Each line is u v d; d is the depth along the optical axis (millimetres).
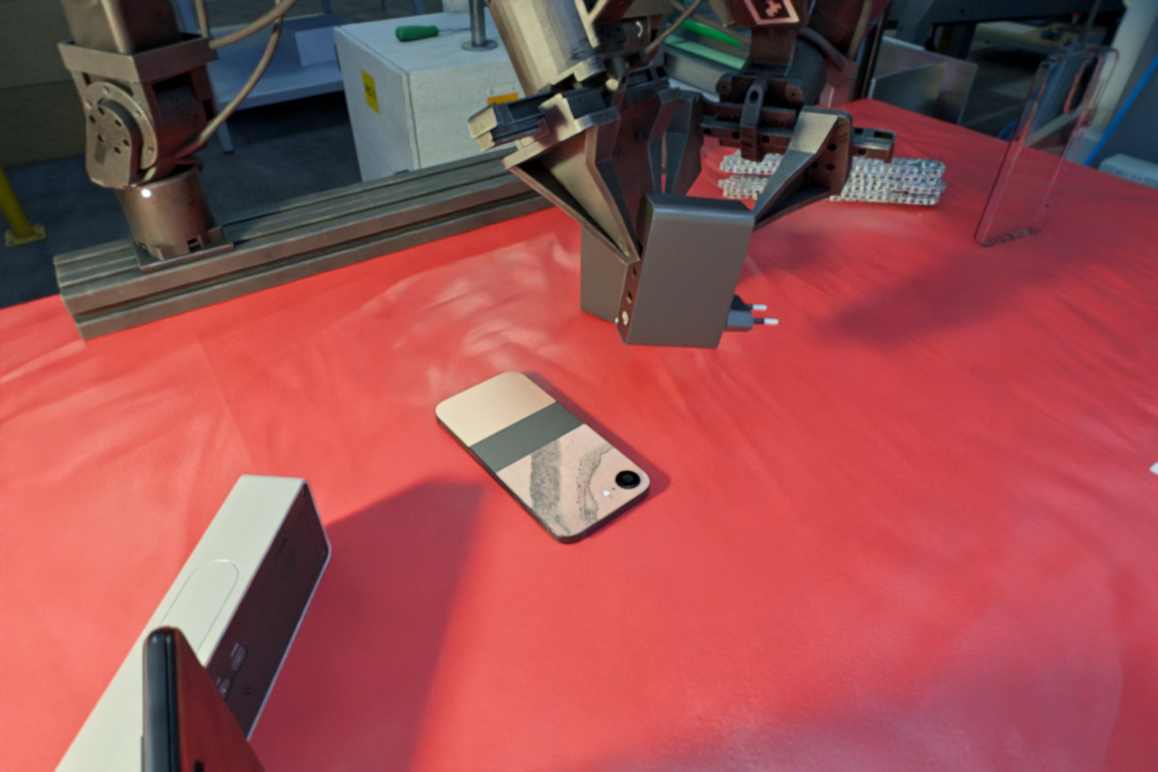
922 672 341
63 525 415
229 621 295
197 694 181
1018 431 471
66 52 480
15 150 3034
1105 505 421
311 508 367
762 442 465
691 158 476
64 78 2989
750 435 470
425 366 531
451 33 1639
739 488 434
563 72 353
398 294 611
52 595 378
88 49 472
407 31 1565
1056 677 338
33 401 503
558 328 569
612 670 343
